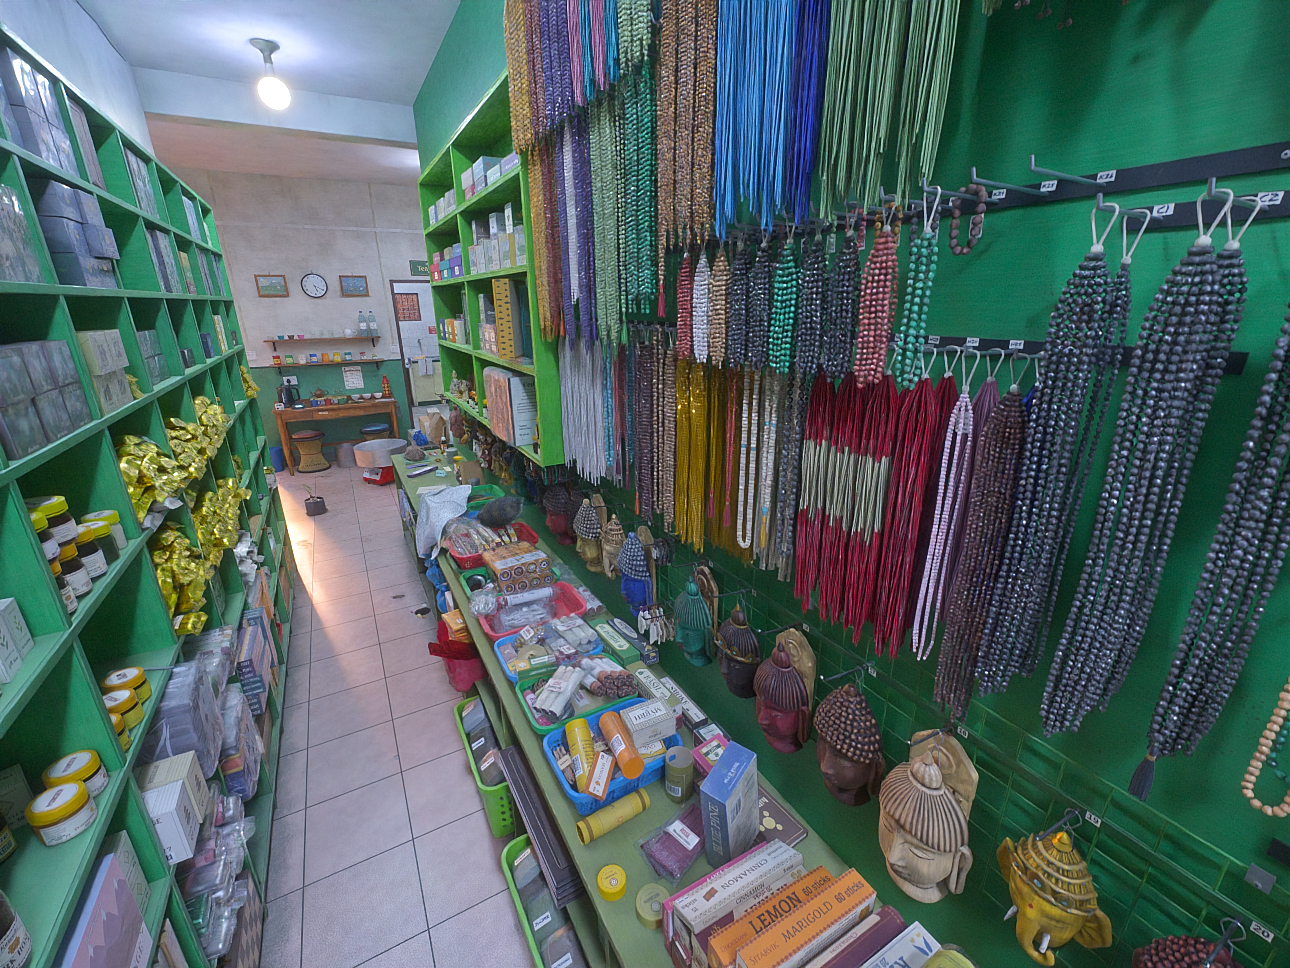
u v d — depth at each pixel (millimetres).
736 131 827
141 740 1104
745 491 1150
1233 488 460
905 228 802
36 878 828
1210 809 606
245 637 2055
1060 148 625
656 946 1003
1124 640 650
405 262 6473
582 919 1308
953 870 843
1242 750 574
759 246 979
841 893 830
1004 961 861
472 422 3419
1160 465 496
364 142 3767
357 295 6305
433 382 10552
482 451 3134
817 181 924
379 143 3795
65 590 953
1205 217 531
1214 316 458
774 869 955
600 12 1055
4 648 803
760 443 1164
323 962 1595
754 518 1156
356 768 2259
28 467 895
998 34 659
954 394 730
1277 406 471
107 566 1122
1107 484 533
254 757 1777
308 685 2754
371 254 6284
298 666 2899
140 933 965
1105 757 688
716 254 1187
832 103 667
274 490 3716
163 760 1230
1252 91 494
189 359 2183
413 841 1951
